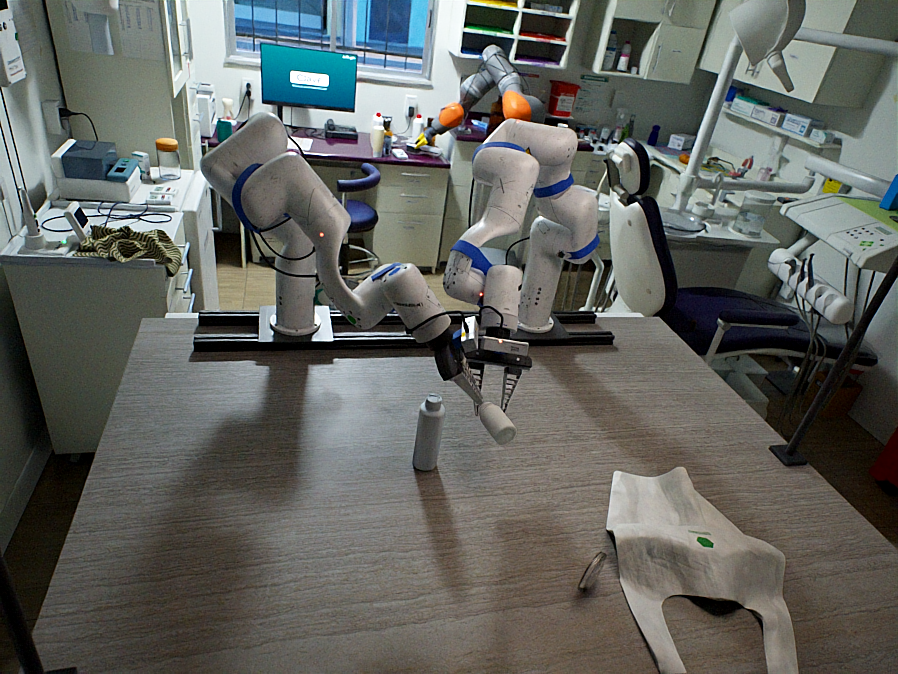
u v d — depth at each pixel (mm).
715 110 2749
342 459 1219
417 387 1459
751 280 3723
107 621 881
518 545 1097
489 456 1287
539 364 1622
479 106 4110
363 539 1061
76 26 2355
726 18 3768
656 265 2253
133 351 1425
